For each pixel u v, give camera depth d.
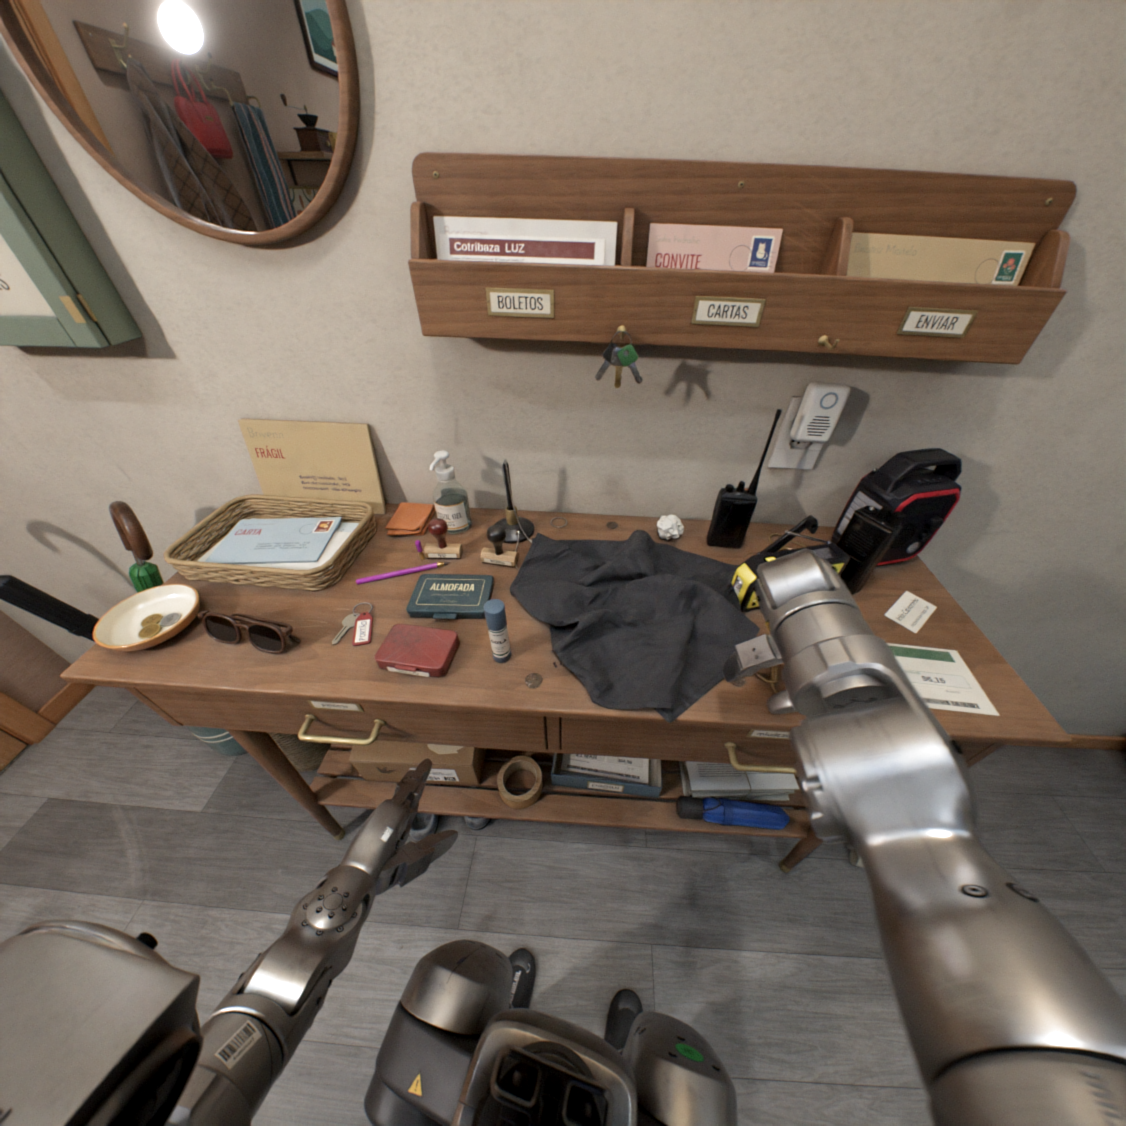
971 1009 0.122
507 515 0.727
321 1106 0.744
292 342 0.630
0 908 0.934
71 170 0.505
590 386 0.651
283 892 0.980
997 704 0.515
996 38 0.400
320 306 0.596
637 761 1.001
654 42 0.417
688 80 0.433
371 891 0.370
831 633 0.258
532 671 0.536
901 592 0.663
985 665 0.559
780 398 0.647
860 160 0.465
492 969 0.430
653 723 0.543
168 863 1.014
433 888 0.996
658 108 0.448
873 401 0.641
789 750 0.574
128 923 0.926
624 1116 0.294
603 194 0.490
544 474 0.759
